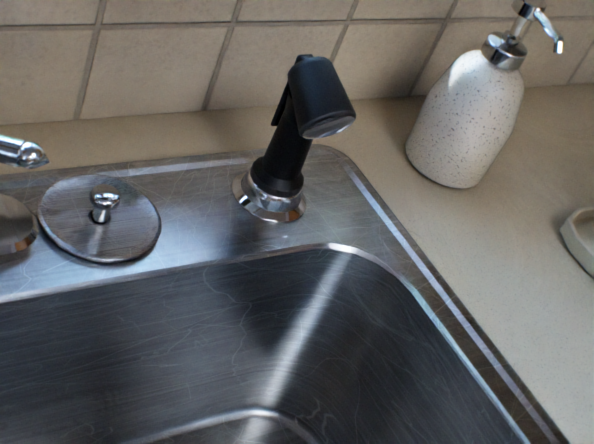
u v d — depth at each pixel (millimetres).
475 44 928
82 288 634
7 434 696
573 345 746
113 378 715
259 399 835
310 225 747
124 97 760
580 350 744
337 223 759
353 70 869
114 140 750
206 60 774
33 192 678
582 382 719
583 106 1033
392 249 757
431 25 877
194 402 792
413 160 846
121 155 740
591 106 1039
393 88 916
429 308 722
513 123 815
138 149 751
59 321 643
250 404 836
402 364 746
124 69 740
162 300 683
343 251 743
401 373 748
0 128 719
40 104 725
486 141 808
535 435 662
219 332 744
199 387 781
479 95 788
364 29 838
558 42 735
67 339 660
